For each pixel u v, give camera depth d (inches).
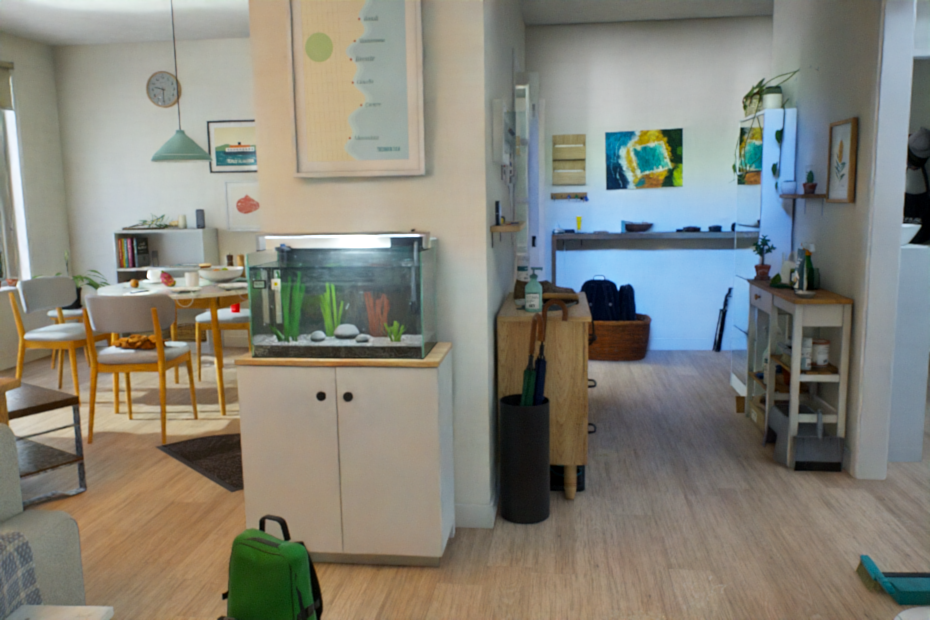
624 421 175.09
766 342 179.01
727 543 113.53
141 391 210.25
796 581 102.16
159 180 266.77
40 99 258.67
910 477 138.24
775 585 101.22
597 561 108.65
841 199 142.11
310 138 113.97
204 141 262.91
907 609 94.91
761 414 164.02
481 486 119.70
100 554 113.40
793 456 143.62
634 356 237.53
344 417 104.29
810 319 140.03
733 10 229.46
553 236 240.77
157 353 164.87
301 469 106.11
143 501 133.16
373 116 112.42
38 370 238.84
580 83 245.76
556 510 126.42
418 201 114.48
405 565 108.43
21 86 249.50
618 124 246.19
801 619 93.10
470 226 114.11
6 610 59.79
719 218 246.69
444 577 104.83
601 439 162.54
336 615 95.74
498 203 120.86
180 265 259.75
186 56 259.43
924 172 235.32
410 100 111.47
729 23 238.03
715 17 238.26
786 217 174.52
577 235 239.86
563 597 99.10
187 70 260.08
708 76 240.96
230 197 263.60
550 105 247.82
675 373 220.67
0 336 240.17
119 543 116.95
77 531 70.40
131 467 150.29
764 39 237.51
